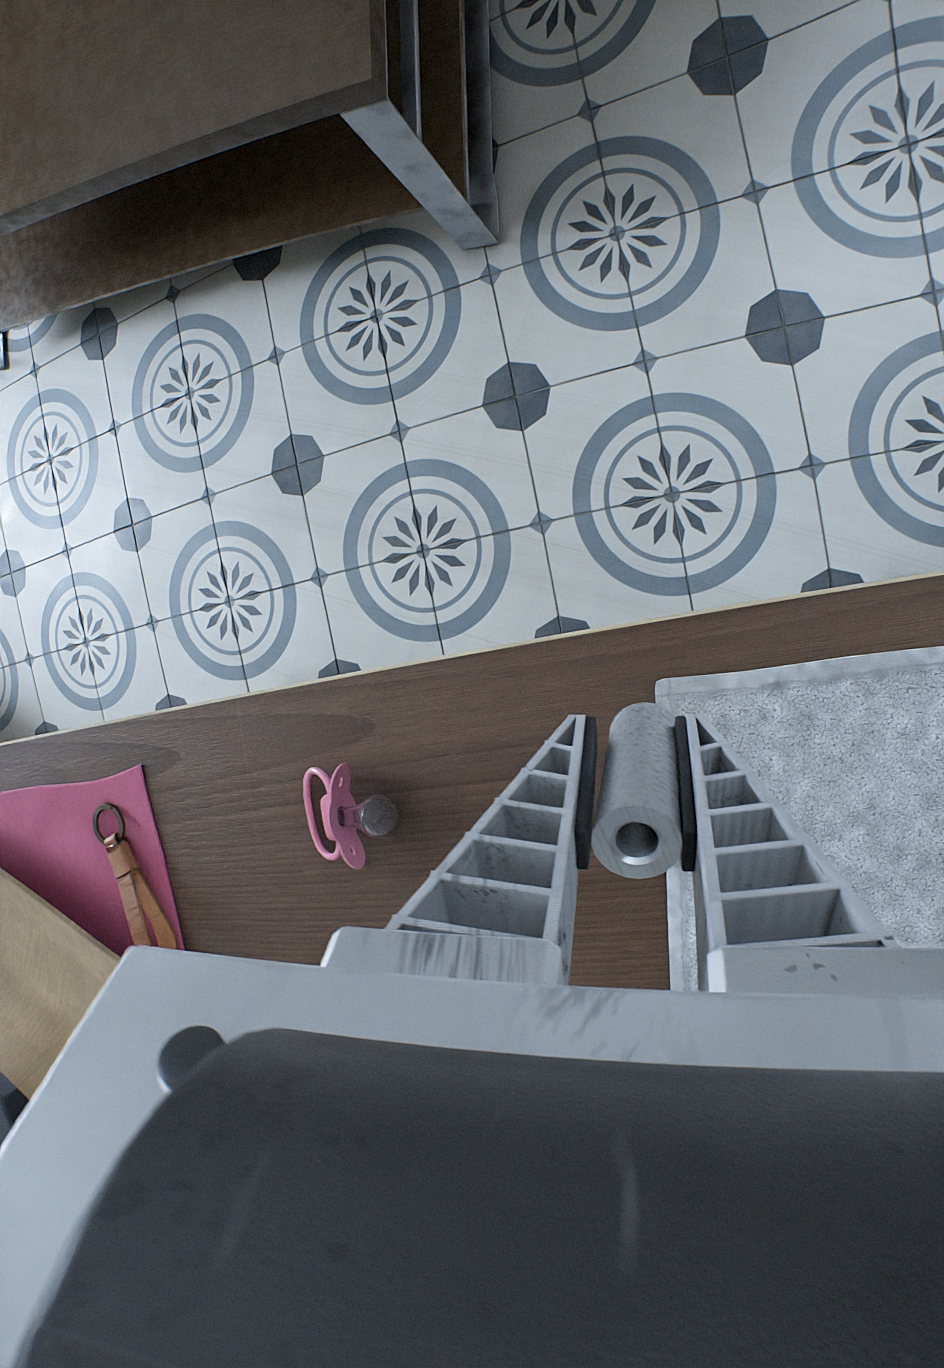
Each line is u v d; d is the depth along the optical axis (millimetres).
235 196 1020
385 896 448
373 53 650
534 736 395
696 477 1032
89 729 511
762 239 932
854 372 929
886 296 894
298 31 665
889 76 838
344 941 87
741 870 99
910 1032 52
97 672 1504
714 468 1021
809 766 344
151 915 519
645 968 398
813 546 995
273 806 464
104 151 772
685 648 359
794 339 947
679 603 1076
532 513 1126
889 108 845
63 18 757
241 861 482
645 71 933
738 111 906
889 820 335
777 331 952
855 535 972
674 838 110
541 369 1077
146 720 489
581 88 967
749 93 896
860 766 336
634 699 373
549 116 991
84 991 564
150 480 1364
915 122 838
